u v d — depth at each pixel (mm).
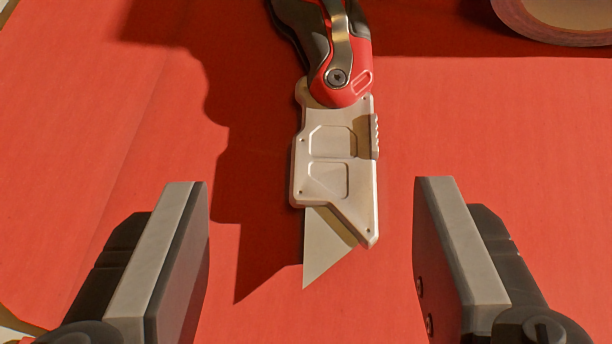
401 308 194
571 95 253
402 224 211
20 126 216
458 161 228
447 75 251
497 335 73
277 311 189
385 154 226
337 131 215
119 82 231
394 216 212
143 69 236
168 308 84
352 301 194
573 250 213
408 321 192
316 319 189
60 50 236
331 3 234
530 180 227
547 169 231
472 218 107
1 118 217
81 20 246
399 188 219
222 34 250
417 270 113
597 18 262
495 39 266
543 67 260
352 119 218
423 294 107
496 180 225
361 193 202
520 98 249
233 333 184
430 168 225
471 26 269
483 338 80
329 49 227
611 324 199
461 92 247
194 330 103
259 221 205
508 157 232
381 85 244
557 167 232
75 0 252
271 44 250
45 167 208
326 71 221
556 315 77
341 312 191
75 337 71
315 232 195
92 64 234
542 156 234
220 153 218
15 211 198
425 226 105
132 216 106
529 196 223
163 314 81
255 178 214
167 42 245
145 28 247
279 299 192
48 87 226
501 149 233
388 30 262
